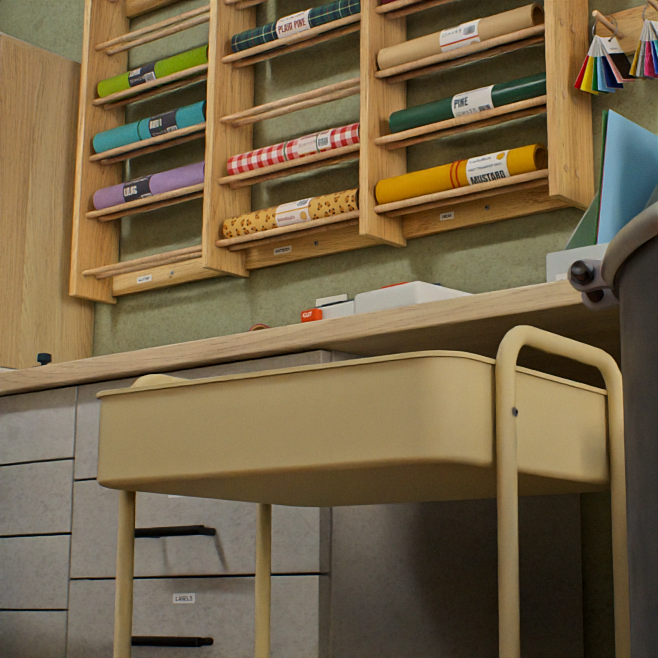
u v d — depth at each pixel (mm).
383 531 1686
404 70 2325
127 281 2756
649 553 590
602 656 2023
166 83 2710
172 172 2616
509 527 1079
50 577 1859
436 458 1062
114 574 1786
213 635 1666
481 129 2319
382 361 1097
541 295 1446
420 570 1735
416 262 2353
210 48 2590
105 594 1790
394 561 1696
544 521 1980
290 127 2584
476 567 1832
